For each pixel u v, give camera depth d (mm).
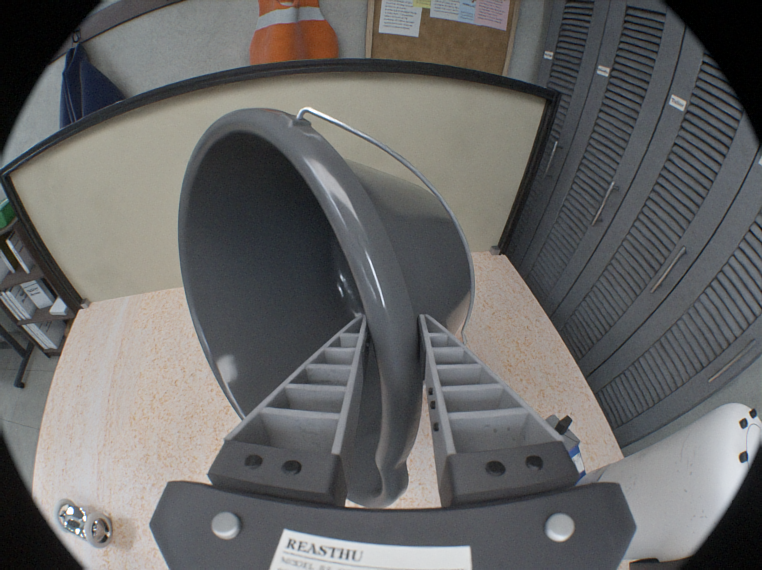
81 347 624
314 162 123
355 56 838
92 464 413
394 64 506
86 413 495
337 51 768
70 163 421
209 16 583
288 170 289
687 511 55
